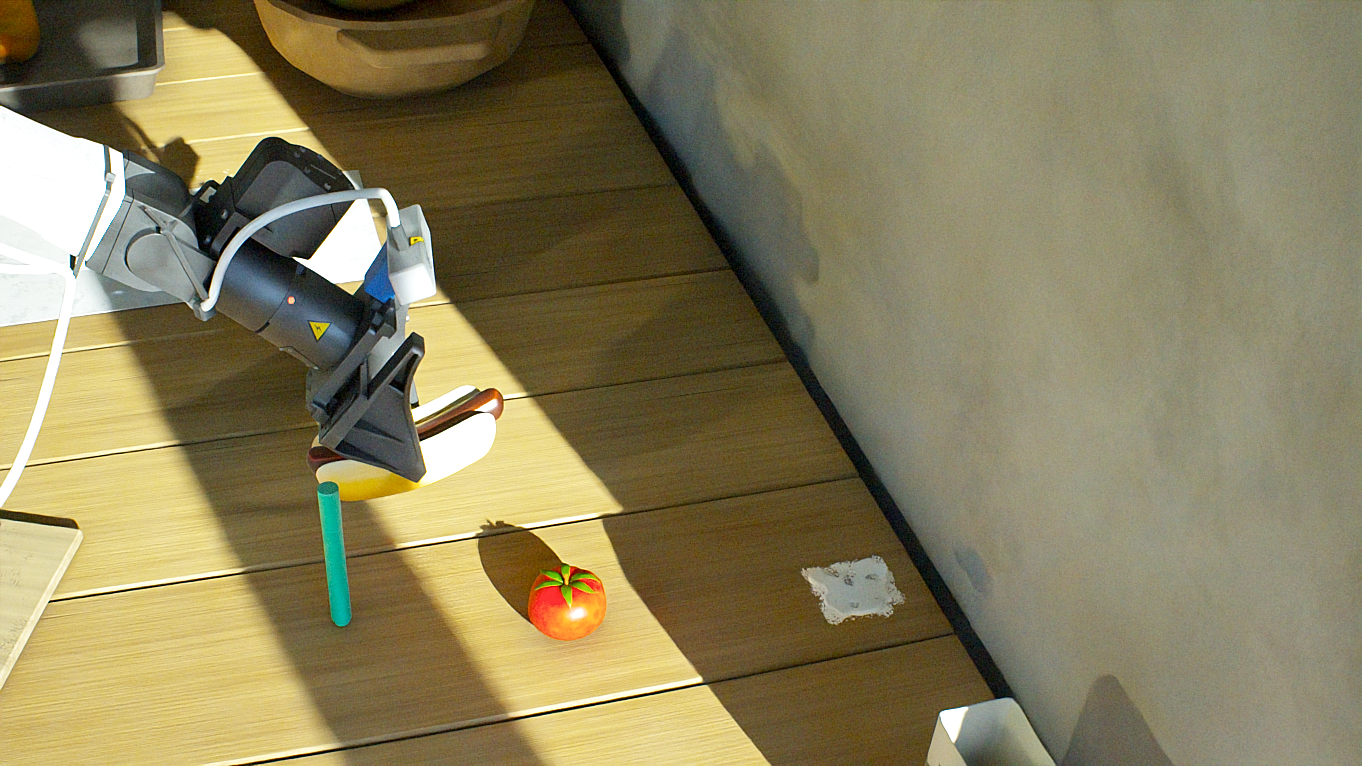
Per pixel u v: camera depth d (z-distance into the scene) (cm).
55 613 112.5
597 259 155.8
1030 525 107.8
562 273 153.4
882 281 126.7
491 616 115.4
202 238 101.5
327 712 106.9
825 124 133.5
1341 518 75.5
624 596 117.9
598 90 186.1
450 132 175.8
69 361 137.6
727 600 118.2
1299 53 73.8
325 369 107.2
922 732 108.4
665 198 166.3
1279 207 77.2
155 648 110.5
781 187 145.7
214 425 131.5
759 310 156.2
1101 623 100.0
